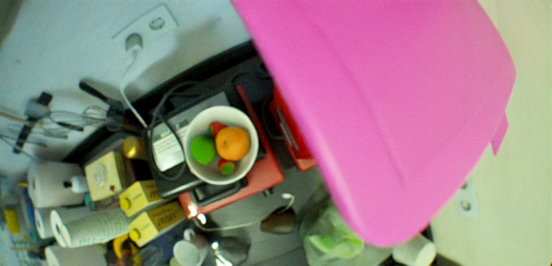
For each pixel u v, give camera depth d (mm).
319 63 80
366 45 79
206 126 351
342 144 72
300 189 500
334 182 72
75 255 310
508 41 83
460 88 72
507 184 126
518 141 102
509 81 74
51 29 149
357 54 78
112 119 437
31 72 161
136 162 530
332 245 366
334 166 71
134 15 279
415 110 71
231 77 563
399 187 66
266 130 539
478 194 209
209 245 471
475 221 211
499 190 147
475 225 209
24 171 312
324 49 81
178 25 372
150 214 355
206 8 372
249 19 89
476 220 208
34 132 261
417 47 78
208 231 481
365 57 77
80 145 506
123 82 433
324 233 437
